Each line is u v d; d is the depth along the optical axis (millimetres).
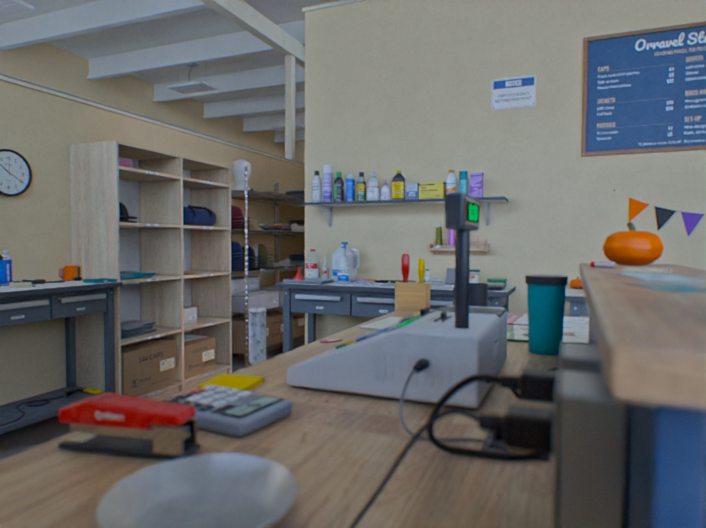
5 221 3091
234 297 4716
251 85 8274
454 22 3211
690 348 208
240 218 4775
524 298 3102
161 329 3885
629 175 2870
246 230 4593
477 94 3171
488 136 3154
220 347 4489
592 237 2951
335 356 786
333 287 3089
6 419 2781
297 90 9370
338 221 3552
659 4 2791
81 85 7704
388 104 3390
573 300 2518
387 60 3384
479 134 3174
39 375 3305
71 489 484
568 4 2962
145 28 6680
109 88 8168
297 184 6351
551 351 1072
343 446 589
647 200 2841
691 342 219
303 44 6413
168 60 7236
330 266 3586
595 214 2941
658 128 2803
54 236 3384
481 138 3170
